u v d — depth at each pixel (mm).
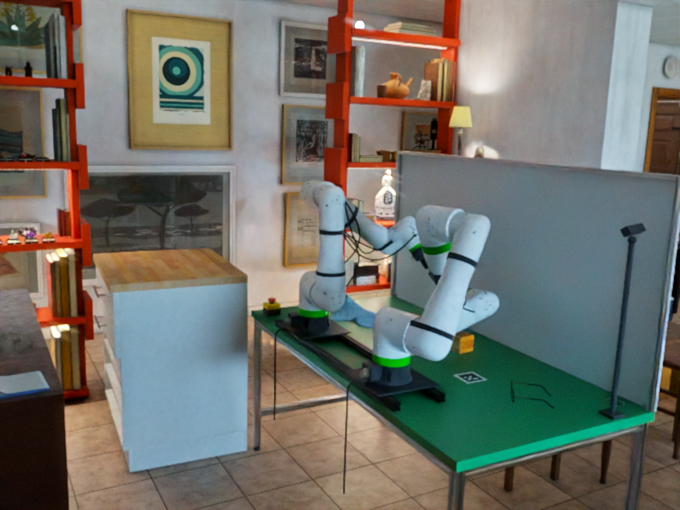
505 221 2862
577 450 3550
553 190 2608
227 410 3344
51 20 3635
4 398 1691
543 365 2672
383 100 4611
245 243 5707
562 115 4107
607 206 2383
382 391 2262
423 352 2184
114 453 3356
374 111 6097
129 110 5017
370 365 2311
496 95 4607
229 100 5381
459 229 2258
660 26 5118
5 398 1691
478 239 2229
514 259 2826
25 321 2329
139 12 4904
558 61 4109
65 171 4859
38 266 4904
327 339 2908
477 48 4747
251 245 5737
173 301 3124
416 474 3249
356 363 2625
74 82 3603
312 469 3264
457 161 3132
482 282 3021
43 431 1726
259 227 5744
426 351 2176
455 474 1895
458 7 4867
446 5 4957
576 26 3972
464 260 2213
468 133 4889
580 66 3965
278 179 5752
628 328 2333
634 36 3823
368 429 3715
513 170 2801
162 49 5060
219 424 3339
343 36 4425
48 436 1734
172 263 3477
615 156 3923
